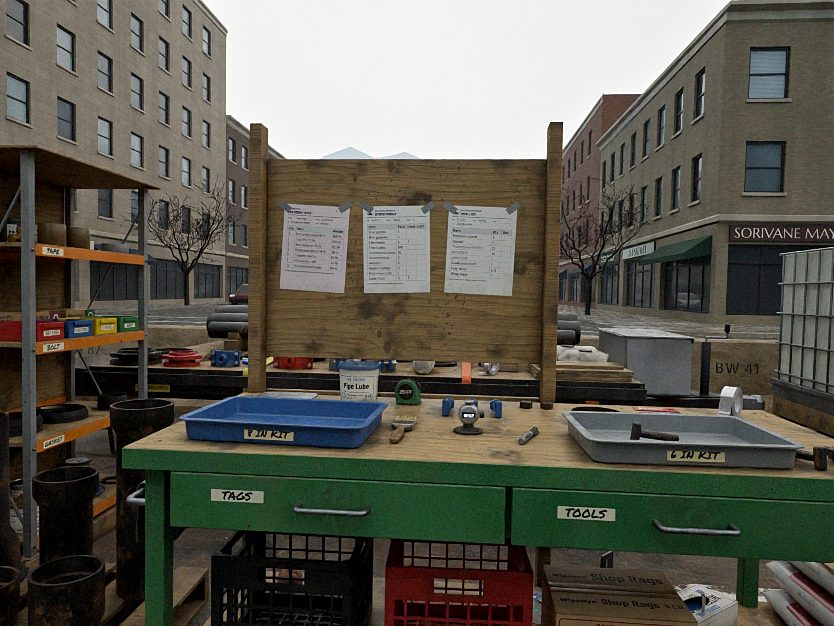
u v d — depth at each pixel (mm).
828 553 1154
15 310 2883
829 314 4135
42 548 2120
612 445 1212
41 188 3120
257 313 1964
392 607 1373
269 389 2044
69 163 2650
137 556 2091
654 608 1368
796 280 4603
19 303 2985
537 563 1921
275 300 2020
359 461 1230
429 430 1480
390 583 1371
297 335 2018
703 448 1203
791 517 1158
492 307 1958
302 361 3494
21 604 2256
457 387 3228
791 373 4644
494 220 1945
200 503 1261
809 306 4422
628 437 1426
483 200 1946
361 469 1231
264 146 1969
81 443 4621
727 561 2774
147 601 1326
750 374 5489
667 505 1177
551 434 1463
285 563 1396
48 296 3191
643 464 1218
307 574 1393
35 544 2486
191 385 3358
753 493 1165
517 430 1498
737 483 1167
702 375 4034
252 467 1251
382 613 1704
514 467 1203
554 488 1205
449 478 1216
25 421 2441
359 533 1233
